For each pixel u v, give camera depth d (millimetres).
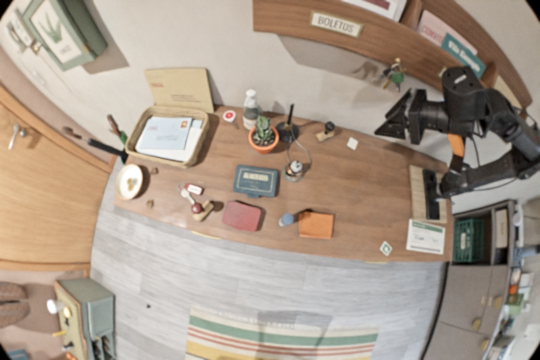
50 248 633
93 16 195
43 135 546
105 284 1022
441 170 549
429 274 1144
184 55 385
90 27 211
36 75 287
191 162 491
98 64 375
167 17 267
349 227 478
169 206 476
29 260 407
